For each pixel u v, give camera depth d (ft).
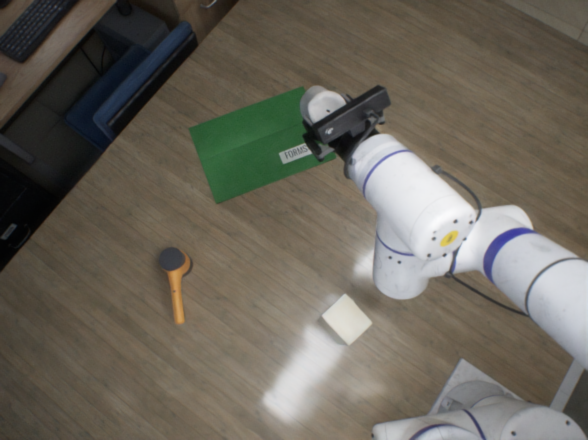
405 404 3.157
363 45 4.020
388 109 3.826
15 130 7.268
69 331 3.384
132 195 3.683
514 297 1.800
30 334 3.386
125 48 6.690
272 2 4.192
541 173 3.615
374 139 2.090
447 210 1.729
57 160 7.082
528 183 3.594
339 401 3.179
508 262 1.844
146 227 3.599
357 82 3.912
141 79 4.092
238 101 3.898
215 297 3.421
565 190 3.567
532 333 3.262
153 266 3.506
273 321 3.355
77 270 3.518
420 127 3.768
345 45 4.026
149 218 3.620
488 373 3.195
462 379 3.156
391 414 3.142
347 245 3.501
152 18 6.365
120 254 3.543
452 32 4.030
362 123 2.142
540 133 3.716
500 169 3.637
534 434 2.200
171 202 3.653
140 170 3.744
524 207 3.538
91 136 5.498
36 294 3.474
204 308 3.400
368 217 3.559
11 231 5.928
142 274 3.491
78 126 5.543
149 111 3.902
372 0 4.160
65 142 7.169
